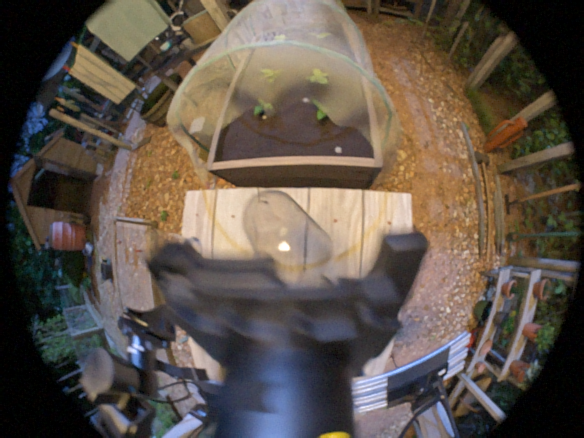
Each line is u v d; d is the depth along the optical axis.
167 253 0.062
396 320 0.079
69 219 1.585
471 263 0.907
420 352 0.898
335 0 1.254
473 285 0.873
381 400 0.286
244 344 0.051
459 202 0.982
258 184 0.678
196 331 0.051
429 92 1.080
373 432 0.760
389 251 0.061
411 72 1.120
